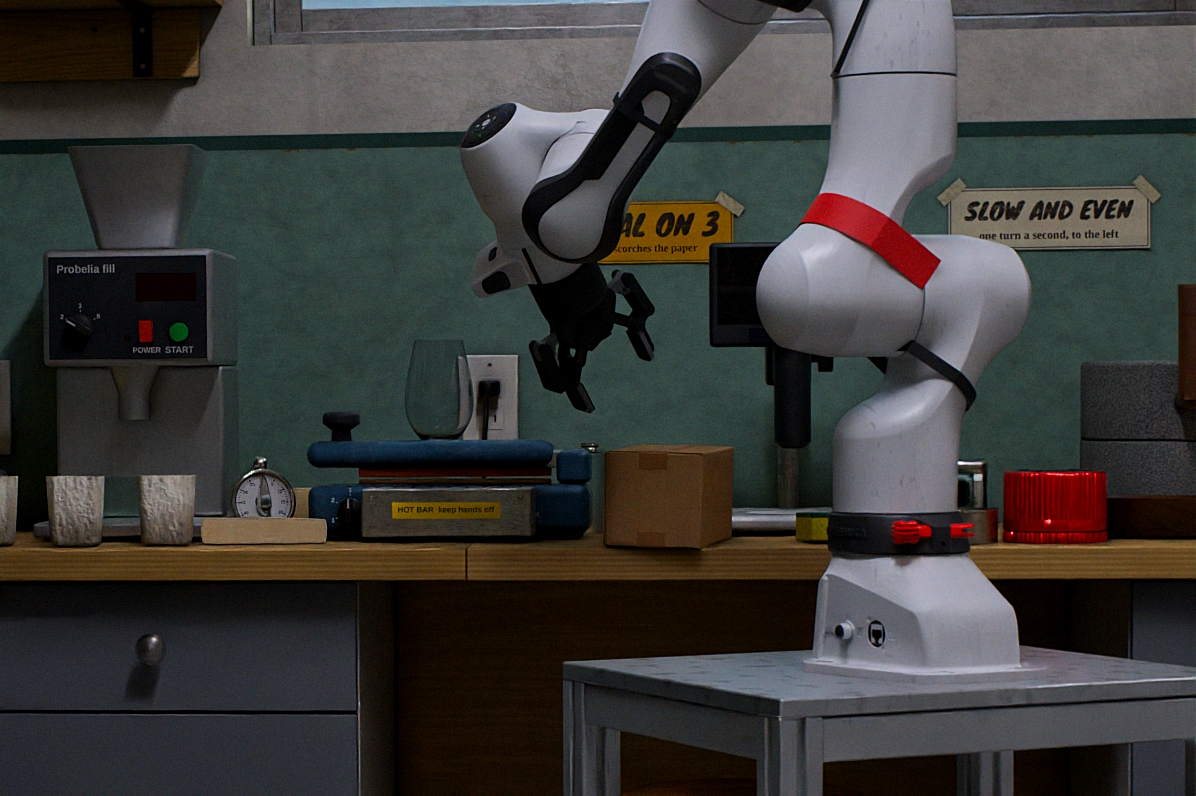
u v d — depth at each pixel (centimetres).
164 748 344.4
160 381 369.2
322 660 342.0
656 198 387.1
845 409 385.4
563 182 306.0
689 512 331.5
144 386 363.7
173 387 369.0
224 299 369.3
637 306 334.1
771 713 256.5
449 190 389.9
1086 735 266.7
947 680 266.7
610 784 288.9
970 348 277.2
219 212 393.3
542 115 316.2
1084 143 381.0
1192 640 331.5
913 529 274.0
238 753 343.4
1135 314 381.0
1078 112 381.0
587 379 388.8
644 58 298.8
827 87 384.3
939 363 276.7
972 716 262.4
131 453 369.9
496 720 388.6
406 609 389.4
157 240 365.8
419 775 389.9
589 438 389.0
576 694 288.6
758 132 385.4
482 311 390.0
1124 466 348.0
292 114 391.9
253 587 342.6
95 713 345.6
